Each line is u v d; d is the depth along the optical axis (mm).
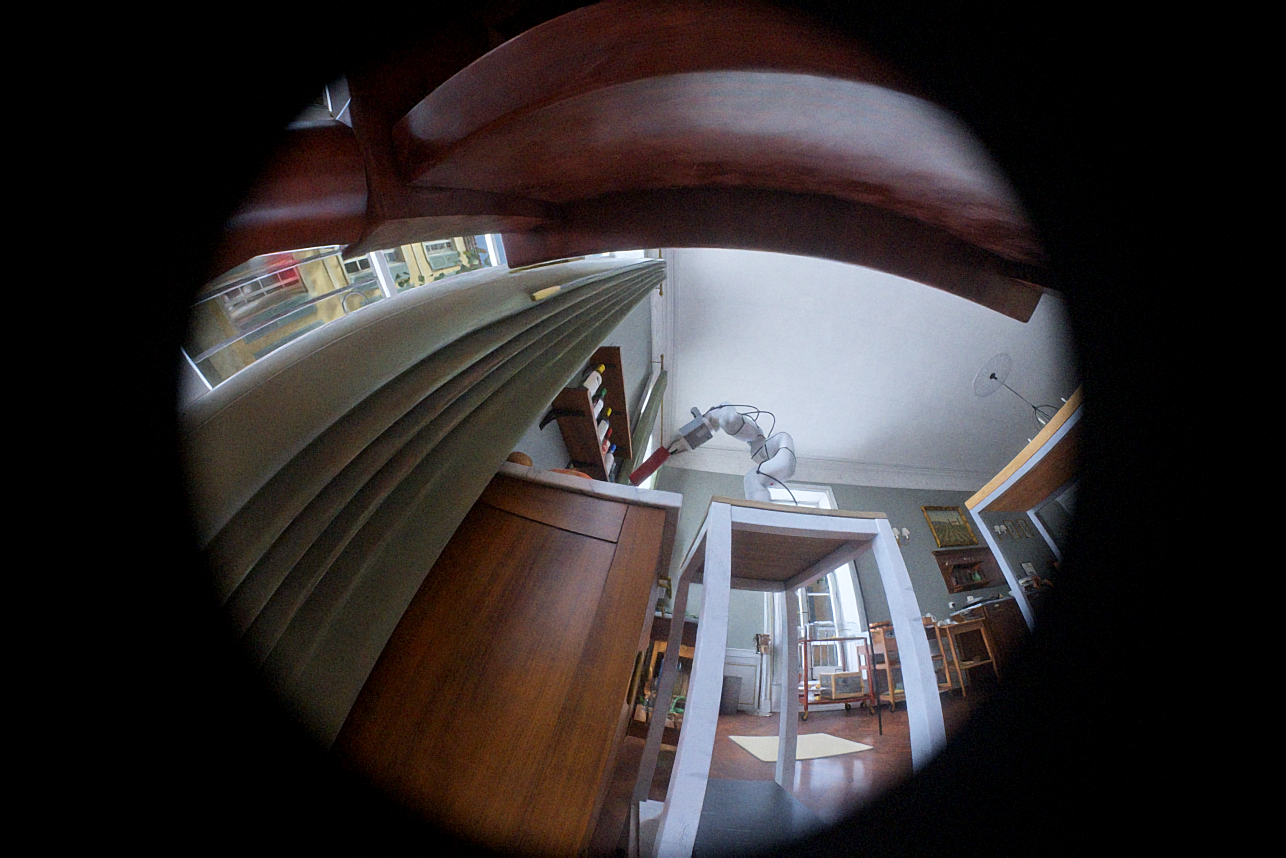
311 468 155
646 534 373
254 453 87
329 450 178
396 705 147
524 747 144
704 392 3499
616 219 121
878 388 2574
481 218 74
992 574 1364
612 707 185
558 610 288
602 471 1089
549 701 192
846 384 2727
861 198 65
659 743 322
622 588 307
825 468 3612
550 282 545
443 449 348
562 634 261
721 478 3896
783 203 91
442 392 348
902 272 87
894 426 2807
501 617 275
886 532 311
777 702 1427
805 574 525
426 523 309
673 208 110
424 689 176
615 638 253
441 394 343
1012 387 1505
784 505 392
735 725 1036
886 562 278
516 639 252
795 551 477
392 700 150
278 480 129
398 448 249
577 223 126
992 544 289
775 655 1815
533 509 422
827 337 2453
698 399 3606
